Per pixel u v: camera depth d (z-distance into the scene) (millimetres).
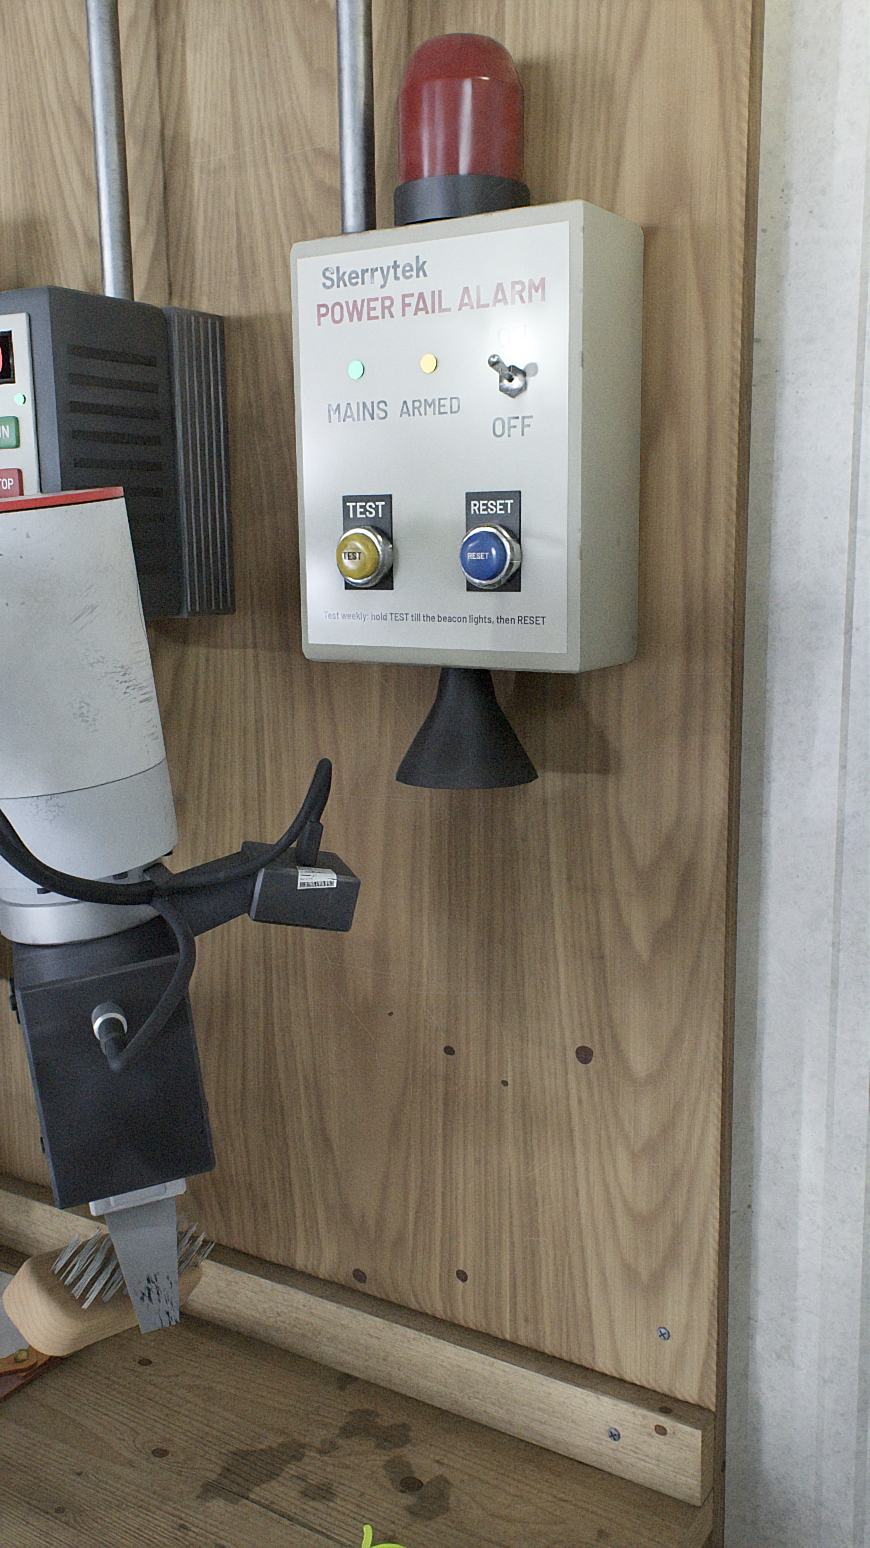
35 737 484
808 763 701
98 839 498
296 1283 872
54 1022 477
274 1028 868
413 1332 821
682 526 677
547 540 639
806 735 699
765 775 714
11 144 868
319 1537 718
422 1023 807
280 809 838
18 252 879
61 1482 763
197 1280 591
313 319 687
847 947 702
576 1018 752
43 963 493
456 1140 807
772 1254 754
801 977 721
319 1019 848
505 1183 794
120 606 496
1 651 472
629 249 647
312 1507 740
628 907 725
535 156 688
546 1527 723
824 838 703
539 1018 764
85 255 851
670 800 703
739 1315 766
